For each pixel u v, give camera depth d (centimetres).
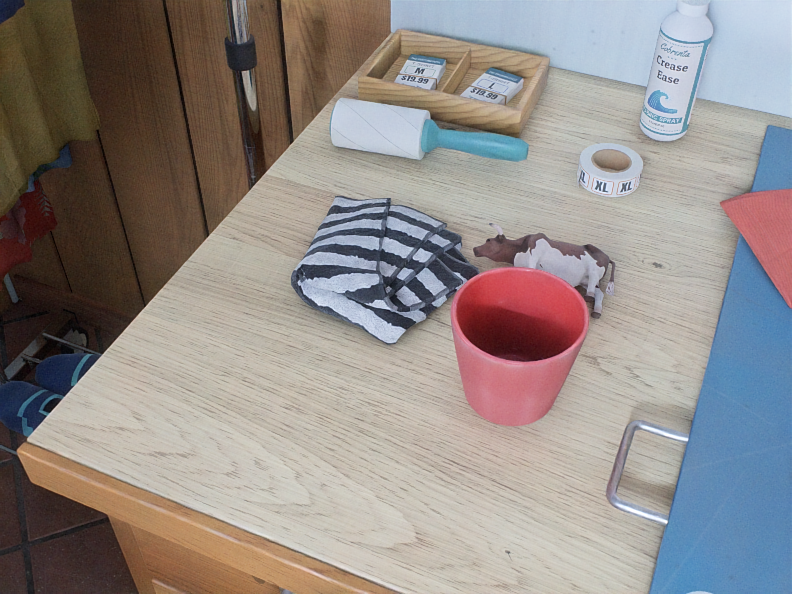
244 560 68.5
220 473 71.3
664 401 76.5
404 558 66.0
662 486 70.5
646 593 64.1
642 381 78.1
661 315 83.8
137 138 160.2
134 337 81.8
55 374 172.4
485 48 112.0
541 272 73.8
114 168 168.2
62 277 200.2
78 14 146.4
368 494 69.9
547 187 97.6
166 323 83.0
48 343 186.4
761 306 81.7
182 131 154.3
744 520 65.9
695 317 83.6
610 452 72.8
